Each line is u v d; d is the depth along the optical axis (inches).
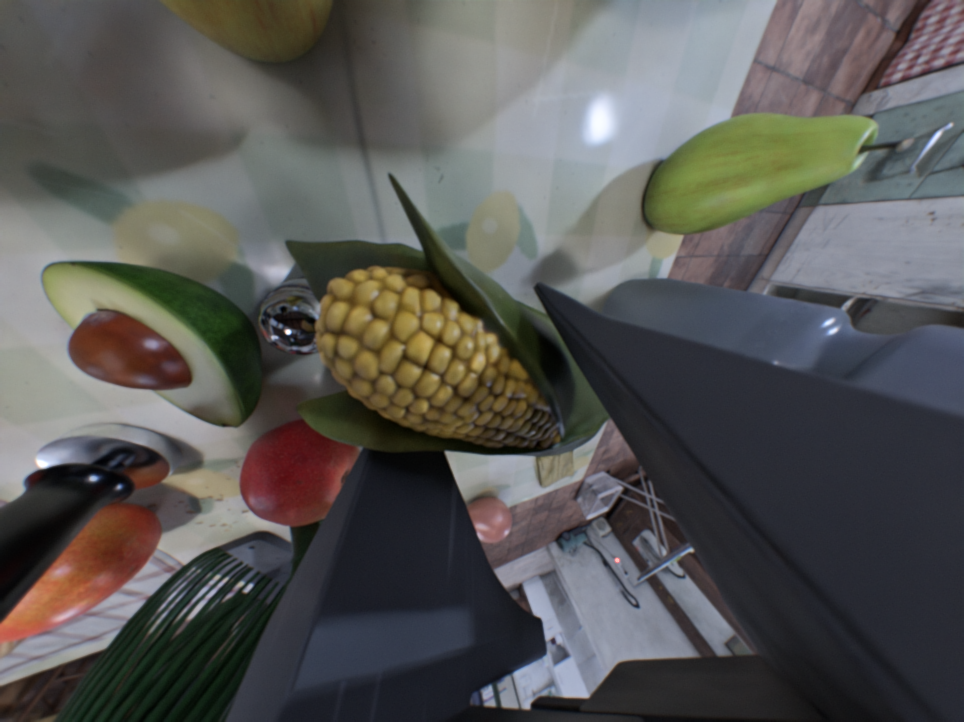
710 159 5.02
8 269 3.61
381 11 3.56
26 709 41.32
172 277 3.54
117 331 3.18
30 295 3.84
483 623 2.47
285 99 3.72
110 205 3.65
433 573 2.25
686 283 6.49
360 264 2.26
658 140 6.09
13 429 4.70
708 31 5.11
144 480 5.87
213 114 3.54
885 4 33.86
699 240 47.55
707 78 5.65
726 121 4.96
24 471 5.17
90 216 3.64
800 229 52.57
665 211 6.16
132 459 5.49
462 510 3.04
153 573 8.18
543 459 12.73
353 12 3.47
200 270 4.47
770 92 35.52
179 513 7.25
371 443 2.10
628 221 7.11
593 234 6.96
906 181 38.73
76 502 4.43
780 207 50.44
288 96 3.71
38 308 3.95
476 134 4.81
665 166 5.87
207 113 3.52
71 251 3.75
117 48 2.97
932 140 35.39
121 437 5.18
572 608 159.56
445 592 2.27
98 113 3.17
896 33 37.25
